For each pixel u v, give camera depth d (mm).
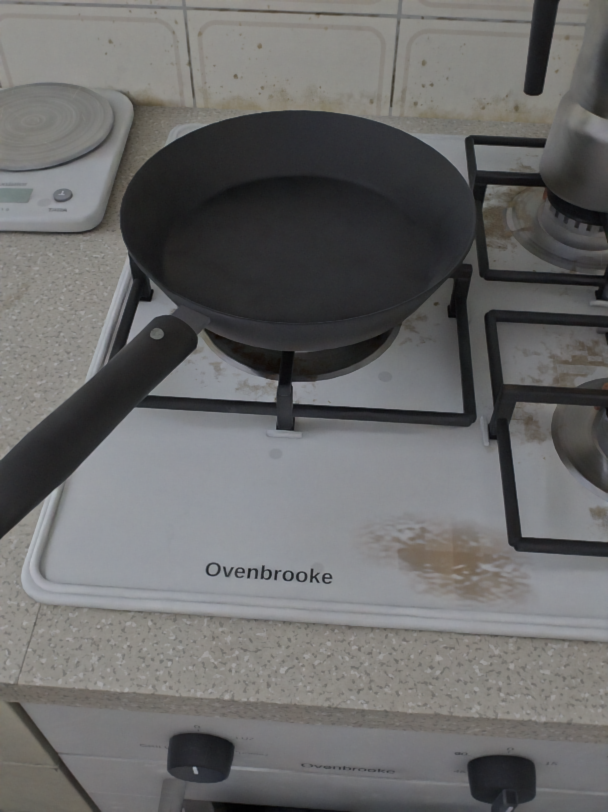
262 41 756
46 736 520
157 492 495
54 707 475
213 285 544
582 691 426
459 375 562
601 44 538
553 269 637
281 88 791
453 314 597
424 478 504
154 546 470
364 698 423
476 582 457
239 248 570
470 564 465
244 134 611
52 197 677
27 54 781
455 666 435
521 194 700
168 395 547
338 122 612
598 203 605
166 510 487
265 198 610
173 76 789
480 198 658
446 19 729
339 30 743
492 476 505
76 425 409
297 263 560
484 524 482
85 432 410
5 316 610
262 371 559
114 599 448
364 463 511
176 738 494
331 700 422
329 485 500
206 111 808
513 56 751
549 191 656
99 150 724
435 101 791
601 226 640
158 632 446
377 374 561
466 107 794
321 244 574
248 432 527
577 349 579
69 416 412
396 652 440
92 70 790
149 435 524
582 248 653
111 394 424
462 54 753
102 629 447
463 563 465
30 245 666
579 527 482
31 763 565
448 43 746
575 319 569
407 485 500
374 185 617
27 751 543
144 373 437
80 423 411
